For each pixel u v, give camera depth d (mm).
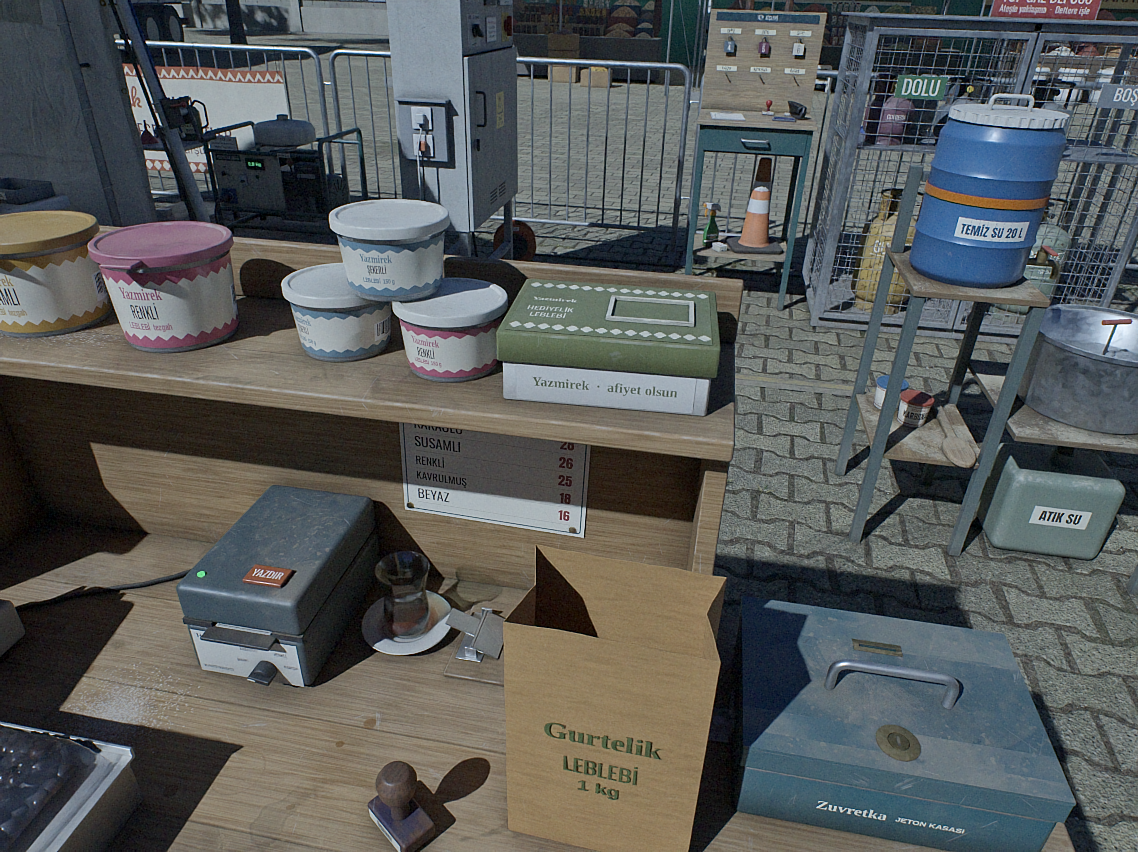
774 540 2301
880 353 3557
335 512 835
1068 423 2011
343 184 4503
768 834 649
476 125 3200
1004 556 2263
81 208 2936
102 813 613
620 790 585
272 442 869
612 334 570
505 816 657
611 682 533
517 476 826
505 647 540
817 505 2465
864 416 2339
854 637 730
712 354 555
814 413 3021
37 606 858
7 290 653
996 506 2264
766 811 656
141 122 5061
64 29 2565
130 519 973
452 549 896
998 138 1759
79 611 856
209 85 4865
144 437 901
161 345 654
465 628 819
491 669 793
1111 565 2238
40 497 984
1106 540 2343
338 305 618
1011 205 1808
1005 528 2235
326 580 767
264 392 609
